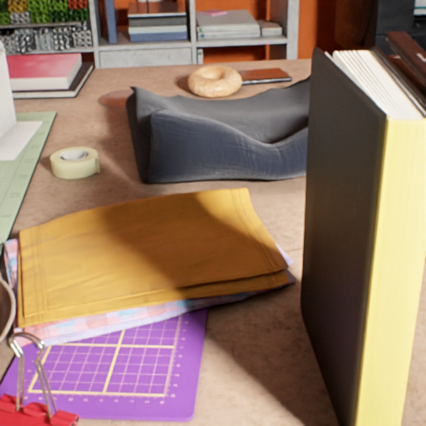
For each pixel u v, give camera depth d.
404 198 0.292
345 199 0.356
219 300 0.512
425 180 0.289
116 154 0.823
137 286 0.510
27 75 1.057
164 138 0.696
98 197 0.709
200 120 0.704
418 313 0.506
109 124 0.929
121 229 0.603
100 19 2.523
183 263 0.539
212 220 0.616
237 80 1.043
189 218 0.618
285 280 0.533
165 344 0.472
